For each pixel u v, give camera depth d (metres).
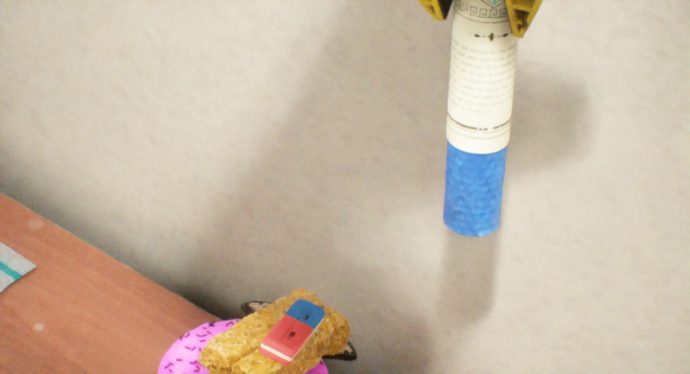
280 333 0.814
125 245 1.061
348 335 0.863
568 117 0.761
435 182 0.842
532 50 0.755
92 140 1.025
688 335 0.780
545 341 0.848
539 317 0.842
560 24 0.737
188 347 0.857
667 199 0.747
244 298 1.003
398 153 0.849
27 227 1.049
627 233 0.773
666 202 0.748
